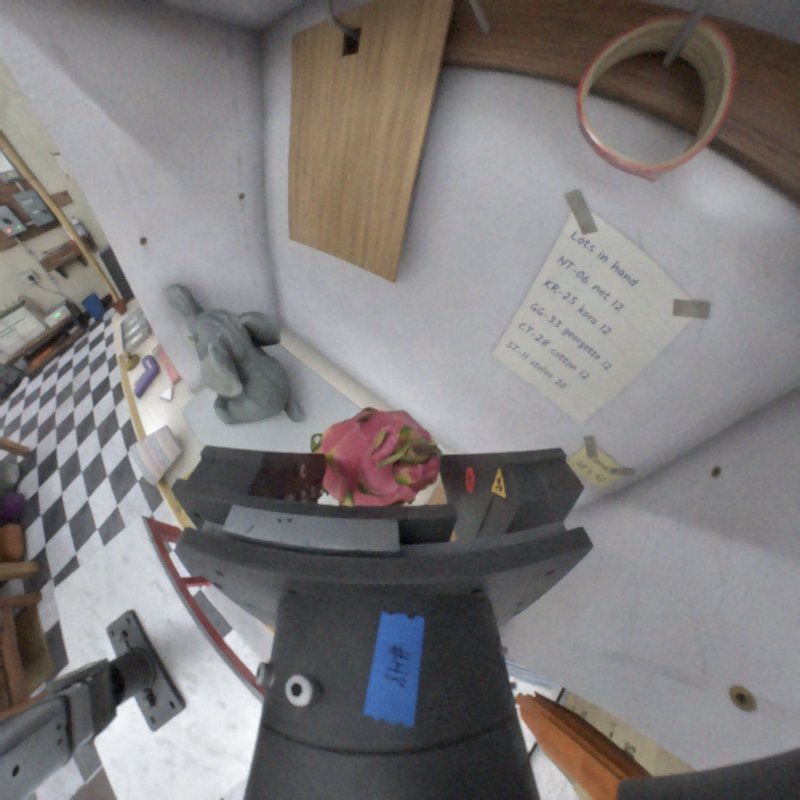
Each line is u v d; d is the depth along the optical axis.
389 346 0.422
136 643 0.136
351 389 0.548
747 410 0.096
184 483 0.052
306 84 0.123
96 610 0.137
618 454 0.258
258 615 0.059
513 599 0.053
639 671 0.069
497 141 0.134
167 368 0.486
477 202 0.194
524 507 0.063
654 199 0.086
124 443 0.969
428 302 0.318
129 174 0.119
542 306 0.227
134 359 0.465
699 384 0.134
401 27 0.062
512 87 0.086
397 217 0.220
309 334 0.561
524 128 0.111
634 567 0.159
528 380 0.296
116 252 0.167
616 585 0.165
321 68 0.105
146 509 0.829
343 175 0.209
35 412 0.755
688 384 0.144
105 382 1.133
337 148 0.183
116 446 0.936
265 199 0.342
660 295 0.129
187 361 0.417
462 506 0.112
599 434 0.266
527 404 0.321
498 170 0.157
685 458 0.170
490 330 0.289
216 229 0.305
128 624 0.147
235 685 0.159
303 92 0.132
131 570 0.205
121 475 0.861
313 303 0.473
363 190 0.214
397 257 0.256
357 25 0.066
